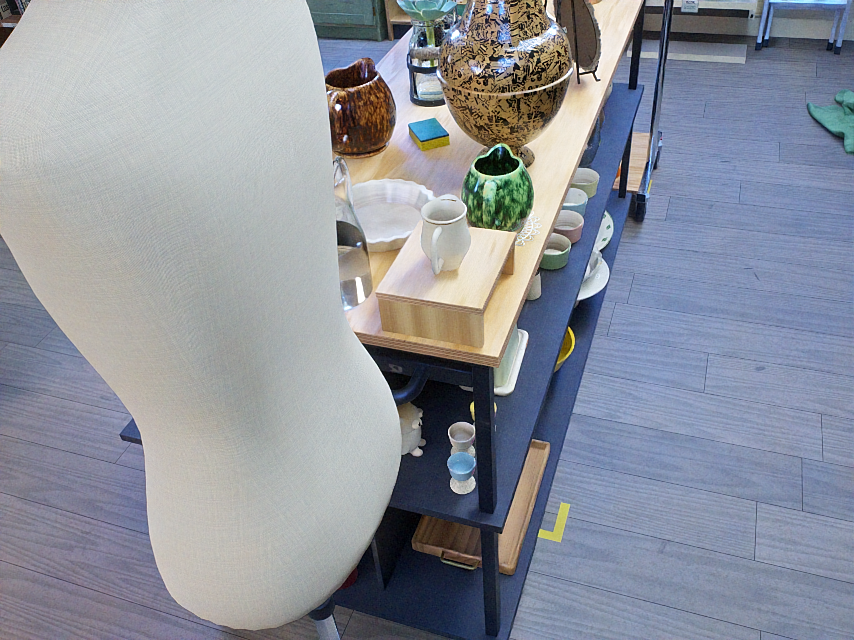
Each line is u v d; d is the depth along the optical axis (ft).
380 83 4.741
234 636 6.062
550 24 4.212
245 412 2.302
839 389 7.548
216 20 1.882
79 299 1.882
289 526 2.547
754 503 6.636
